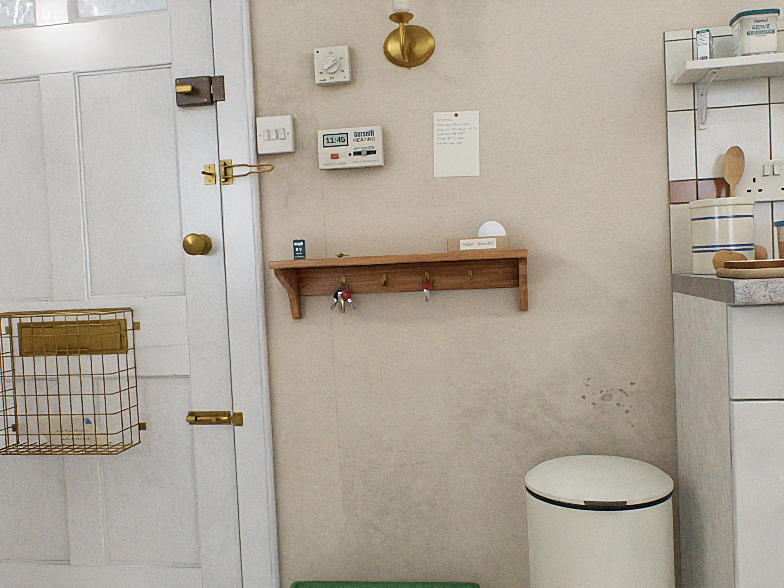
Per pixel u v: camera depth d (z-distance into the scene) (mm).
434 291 1766
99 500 1942
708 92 1636
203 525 1895
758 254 1572
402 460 1799
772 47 1516
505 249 1592
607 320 1703
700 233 1532
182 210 1864
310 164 1802
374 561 1822
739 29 1534
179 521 1920
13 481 1994
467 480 1775
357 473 1819
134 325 1899
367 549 1824
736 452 1231
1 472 1999
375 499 1814
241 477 1849
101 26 1878
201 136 1847
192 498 1911
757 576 1235
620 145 1681
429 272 1750
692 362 1499
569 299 1715
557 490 1444
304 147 1803
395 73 1757
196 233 1861
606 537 1398
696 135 1644
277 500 1857
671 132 1653
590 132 1690
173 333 1884
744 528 1235
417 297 1774
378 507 1814
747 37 1521
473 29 1723
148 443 1924
